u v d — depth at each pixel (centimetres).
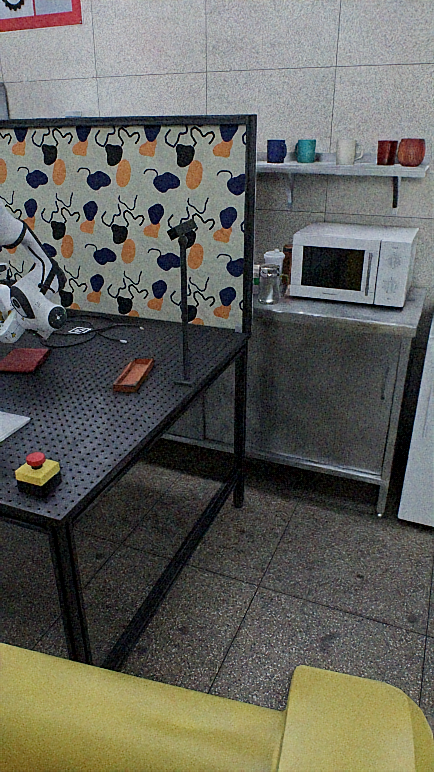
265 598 200.9
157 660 177.2
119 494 259.1
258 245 275.3
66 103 285.1
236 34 240.8
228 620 191.9
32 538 230.9
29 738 28.5
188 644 182.8
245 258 203.1
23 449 137.2
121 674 32.1
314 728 25.0
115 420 150.8
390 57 222.0
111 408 157.4
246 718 28.6
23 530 235.6
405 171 215.1
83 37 267.8
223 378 248.5
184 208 207.2
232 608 196.8
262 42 238.1
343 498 255.7
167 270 220.2
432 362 203.3
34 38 277.7
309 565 216.2
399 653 179.0
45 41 276.1
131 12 254.3
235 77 248.2
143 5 251.0
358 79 229.6
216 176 197.8
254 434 253.9
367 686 28.2
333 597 201.2
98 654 179.2
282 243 270.2
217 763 26.7
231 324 219.2
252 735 27.7
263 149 256.0
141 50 259.5
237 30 240.0
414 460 221.6
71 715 28.8
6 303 180.1
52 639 184.6
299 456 249.1
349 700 26.7
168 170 203.5
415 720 26.0
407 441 284.3
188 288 219.9
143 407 157.9
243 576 211.0
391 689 28.2
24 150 222.4
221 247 207.9
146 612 167.4
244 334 214.1
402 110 227.8
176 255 216.1
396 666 174.6
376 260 213.5
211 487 264.0
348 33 224.3
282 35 234.0
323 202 255.0
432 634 185.7
